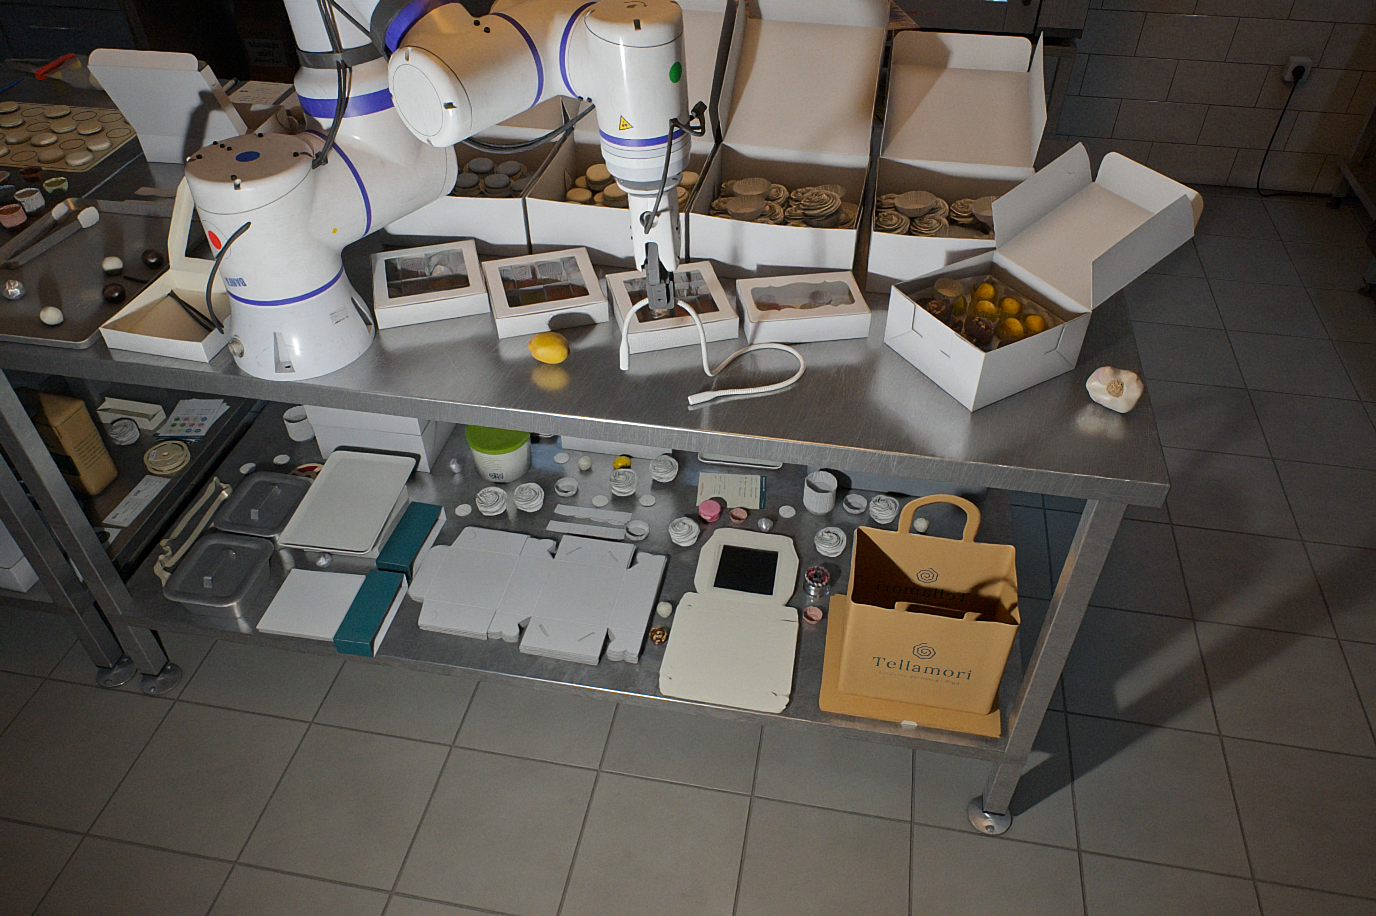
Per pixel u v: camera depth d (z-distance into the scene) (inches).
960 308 56.55
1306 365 115.46
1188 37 136.25
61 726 80.13
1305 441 105.54
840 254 60.34
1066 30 110.75
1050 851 72.15
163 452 89.20
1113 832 73.22
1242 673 83.61
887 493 86.17
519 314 57.71
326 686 82.91
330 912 69.03
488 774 76.86
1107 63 140.29
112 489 86.81
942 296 55.41
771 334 57.22
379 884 70.49
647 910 69.08
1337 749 78.26
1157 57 138.62
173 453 89.10
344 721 80.40
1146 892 69.91
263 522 80.33
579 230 62.89
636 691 71.16
